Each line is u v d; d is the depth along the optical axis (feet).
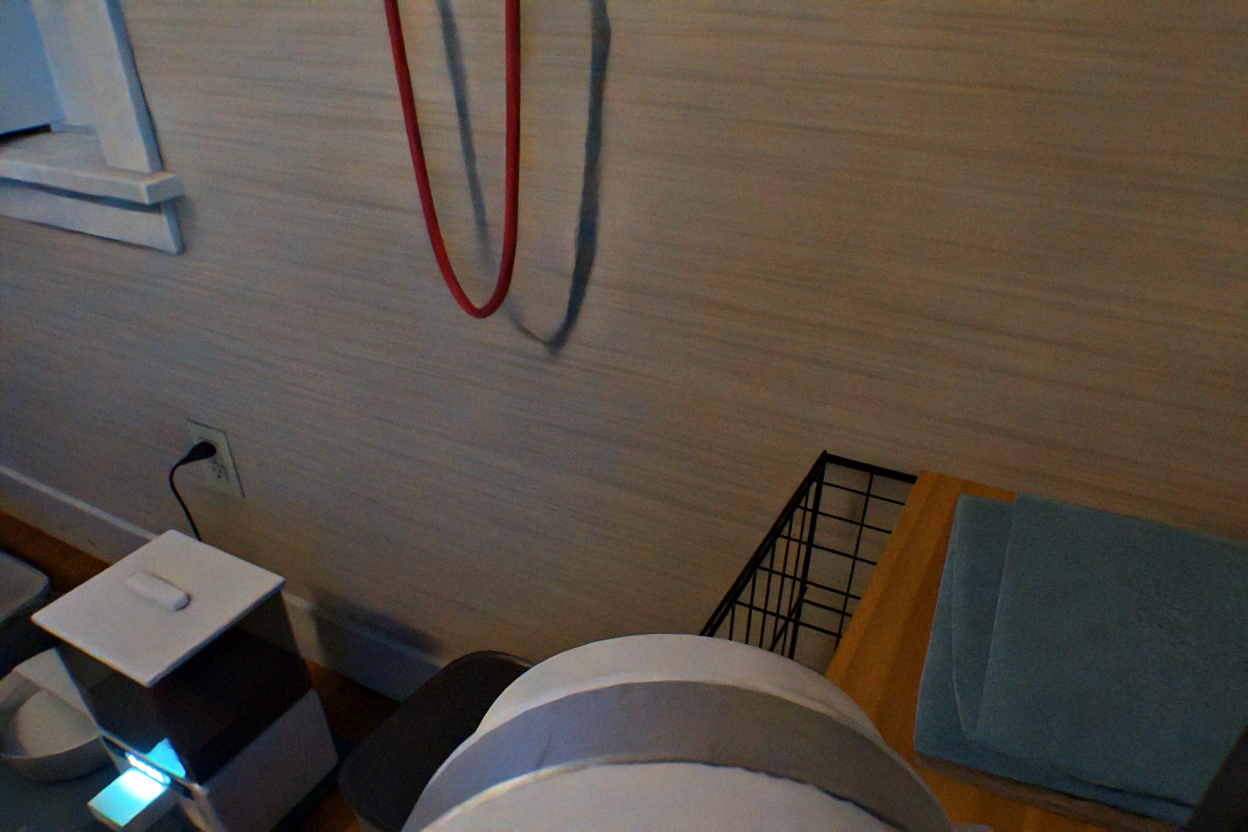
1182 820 1.156
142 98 2.824
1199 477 1.875
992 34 1.638
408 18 2.215
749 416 2.353
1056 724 1.241
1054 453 2.005
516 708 0.369
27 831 3.396
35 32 3.352
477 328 2.655
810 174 1.942
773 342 2.204
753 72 1.886
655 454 2.579
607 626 3.097
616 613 3.036
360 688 4.113
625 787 0.272
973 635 1.416
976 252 1.860
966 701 1.289
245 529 3.985
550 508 2.917
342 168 2.582
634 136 2.094
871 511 2.325
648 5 1.916
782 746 0.308
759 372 2.268
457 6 2.134
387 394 3.013
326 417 3.247
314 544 3.758
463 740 2.727
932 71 1.720
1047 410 1.962
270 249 2.917
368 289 2.792
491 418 2.829
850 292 2.040
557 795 0.275
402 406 3.008
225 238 2.999
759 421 2.346
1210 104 1.531
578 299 2.421
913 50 1.717
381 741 2.718
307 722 3.422
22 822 3.431
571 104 2.128
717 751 0.296
